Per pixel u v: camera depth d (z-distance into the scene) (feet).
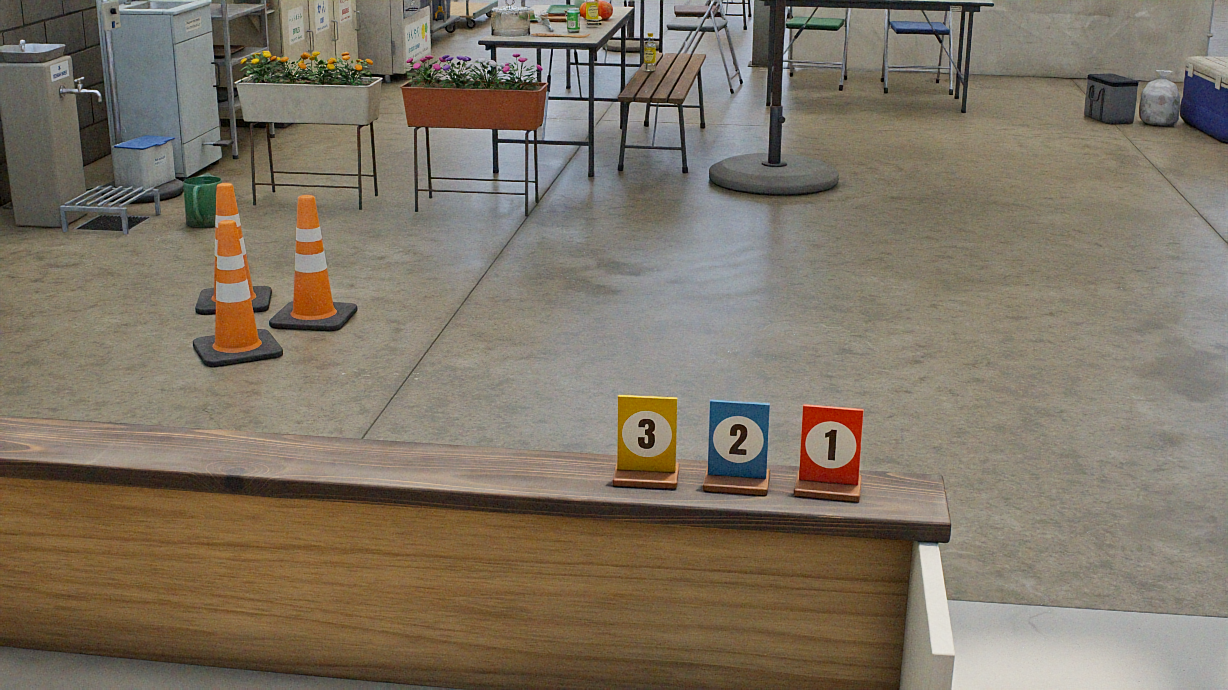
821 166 24.153
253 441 4.743
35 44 21.240
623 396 4.414
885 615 4.567
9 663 4.968
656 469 4.483
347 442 4.742
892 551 4.489
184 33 23.481
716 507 4.320
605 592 4.673
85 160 25.103
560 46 23.454
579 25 24.483
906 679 4.401
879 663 4.627
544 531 4.629
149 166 22.699
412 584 4.761
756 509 4.308
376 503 4.464
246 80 22.345
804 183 23.409
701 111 28.313
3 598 5.008
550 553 4.652
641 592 4.656
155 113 23.612
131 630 4.978
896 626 4.574
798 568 4.552
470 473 4.527
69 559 4.914
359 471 4.533
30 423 4.864
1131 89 29.098
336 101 21.846
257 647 4.928
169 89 23.442
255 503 4.739
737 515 4.312
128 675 4.912
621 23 26.150
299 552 4.778
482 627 4.780
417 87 21.589
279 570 4.813
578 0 27.172
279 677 4.917
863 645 4.613
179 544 4.832
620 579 4.650
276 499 4.723
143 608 4.940
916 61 34.881
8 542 4.926
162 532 4.826
